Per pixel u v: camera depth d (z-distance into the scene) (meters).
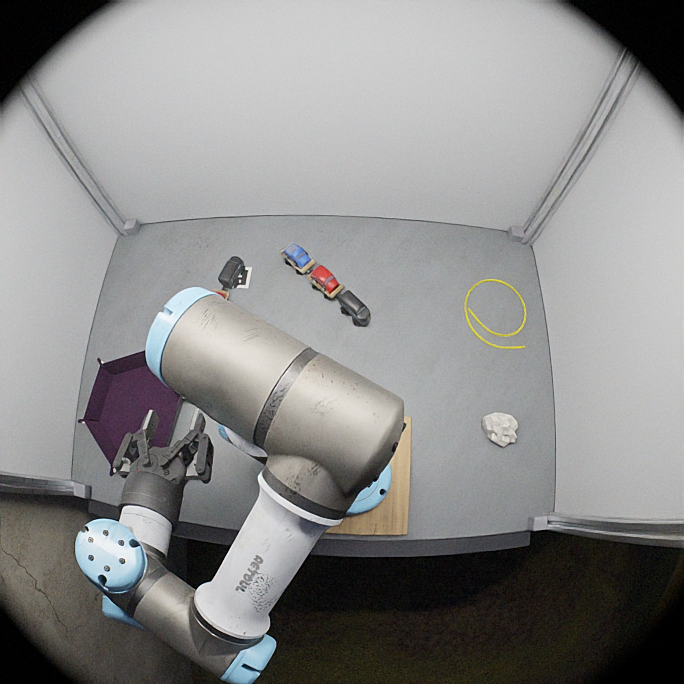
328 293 0.702
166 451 0.443
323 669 1.178
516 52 0.348
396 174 0.648
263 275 0.742
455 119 0.502
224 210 0.765
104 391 0.663
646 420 0.379
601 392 0.502
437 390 0.674
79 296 0.661
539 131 0.485
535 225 0.693
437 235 0.768
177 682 0.986
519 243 0.766
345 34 0.367
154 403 0.666
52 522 0.578
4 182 0.368
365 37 0.370
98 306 0.731
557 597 1.234
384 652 1.203
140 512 0.354
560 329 0.650
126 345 0.704
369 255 0.753
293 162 0.629
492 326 0.709
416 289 0.731
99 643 0.613
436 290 0.730
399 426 0.230
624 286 0.440
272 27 0.352
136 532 0.335
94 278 0.711
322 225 0.775
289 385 0.225
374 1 0.309
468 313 0.716
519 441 0.644
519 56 0.353
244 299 0.728
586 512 0.492
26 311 0.494
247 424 0.230
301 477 0.221
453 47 0.367
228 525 0.607
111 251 0.766
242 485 0.628
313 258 0.752
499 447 0.642
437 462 0.638
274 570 0.224
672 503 0.291
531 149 0.530
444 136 0.542
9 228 0.413
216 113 0.505
